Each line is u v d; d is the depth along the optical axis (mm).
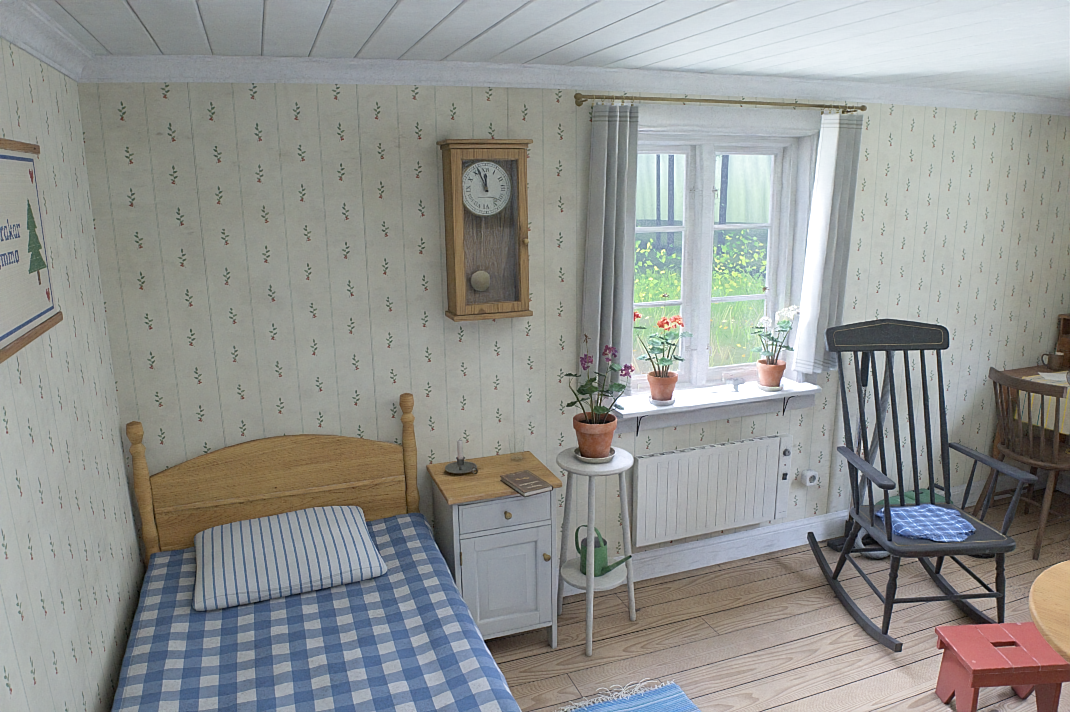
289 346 2610
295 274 2566
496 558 2676
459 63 2534
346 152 2538
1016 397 3400
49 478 1628
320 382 2674
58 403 1760
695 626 2972
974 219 3583
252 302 2537
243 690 1813
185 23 1815
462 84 2612
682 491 3226
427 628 2063
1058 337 3915
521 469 2798
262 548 2288
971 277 3656
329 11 1757
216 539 2367
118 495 2316
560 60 2553
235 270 2496
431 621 2091
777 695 2546
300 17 1806
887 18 1865
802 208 3258
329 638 2033
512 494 2620
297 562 2246
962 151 3468
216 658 1939
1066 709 2403
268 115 2428
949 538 2712
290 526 2426
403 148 2599
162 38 1983
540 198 2808
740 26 1991
